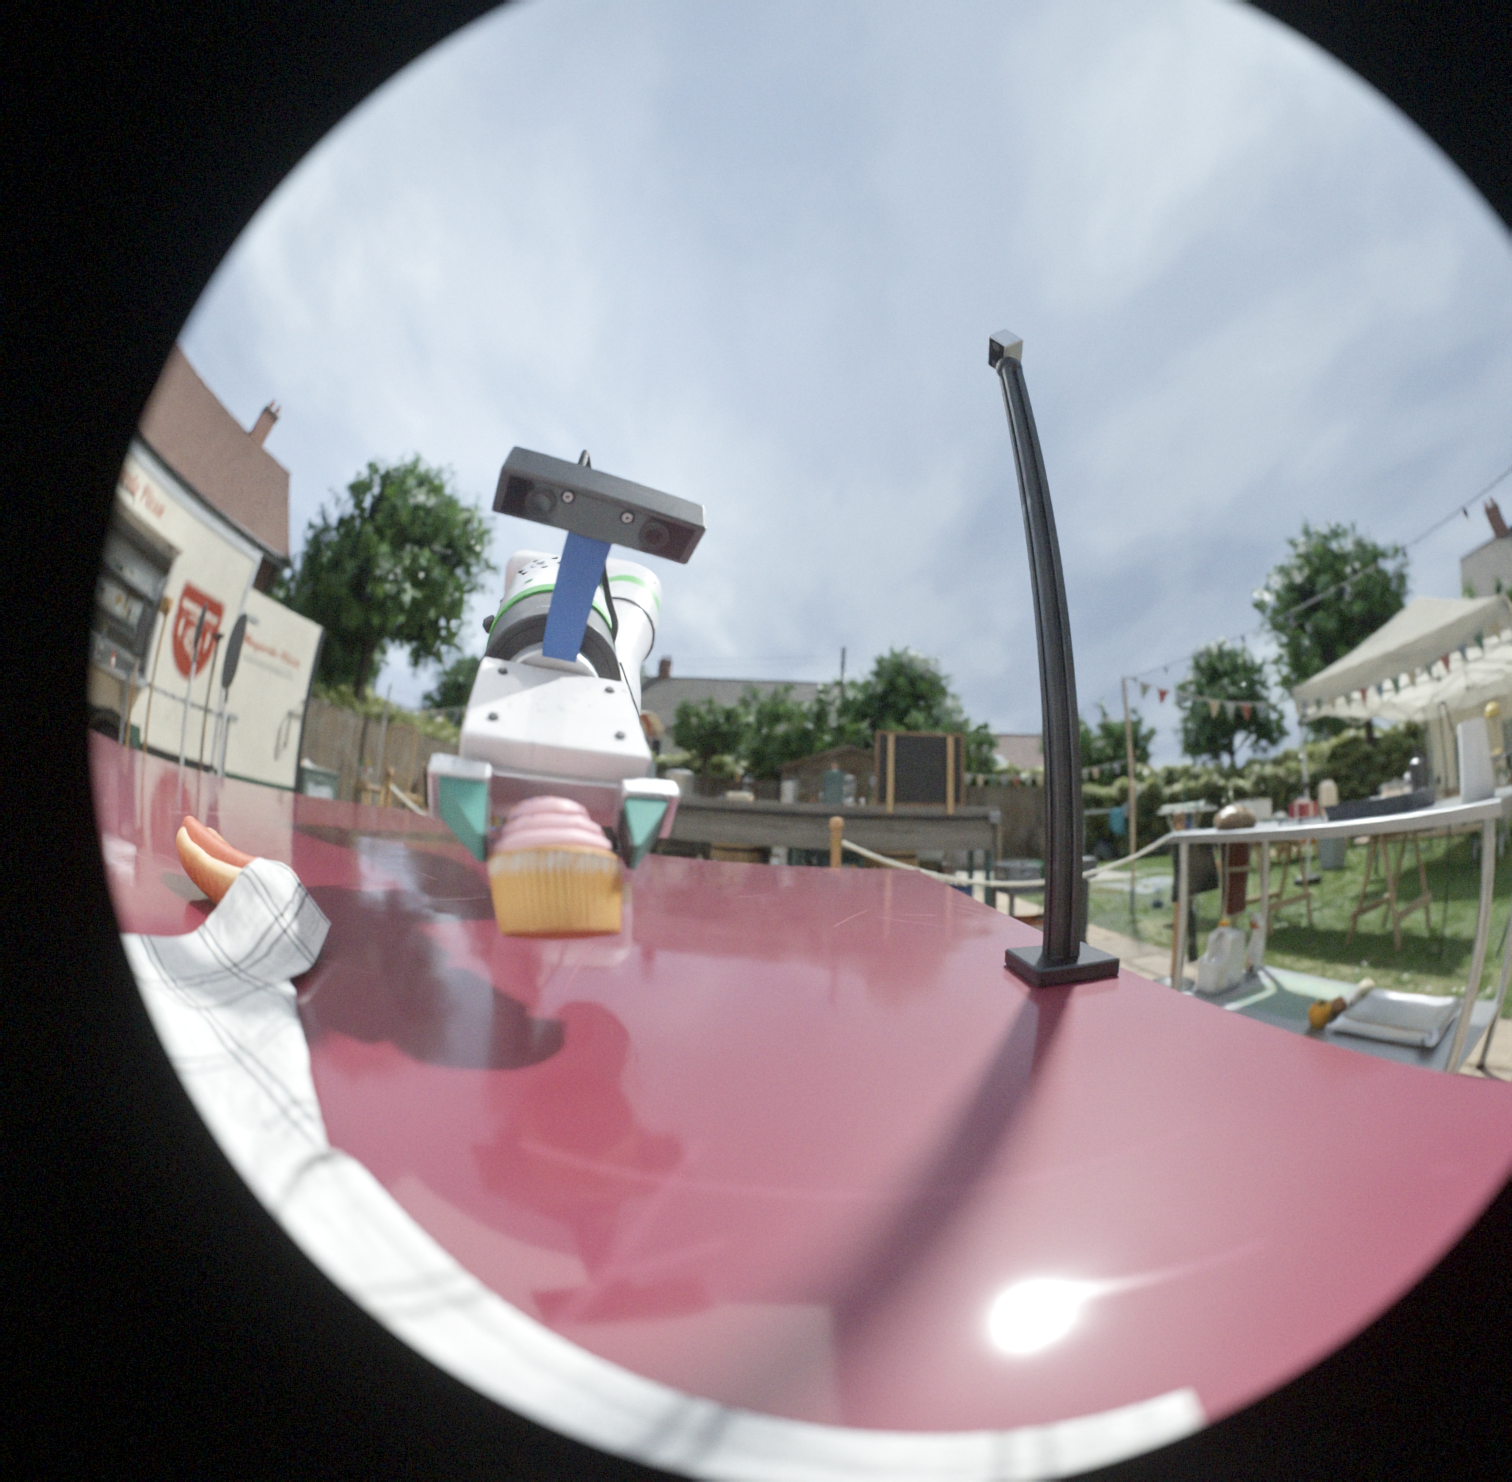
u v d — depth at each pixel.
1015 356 0.410
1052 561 0.343
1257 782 10.727
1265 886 1.595
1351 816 0.937
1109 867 2.192
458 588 7.413
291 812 0.351
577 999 0.184
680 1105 0.116
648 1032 0.168
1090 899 5.132
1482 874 0.391
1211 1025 0.156
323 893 0.171
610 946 0.286
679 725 9.899
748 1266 0.051
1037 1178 0.084
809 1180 0.087
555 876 0.149
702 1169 0.085
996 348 0.404
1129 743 4.675
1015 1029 0.194
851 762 8.798
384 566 5.519
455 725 26.105
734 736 9.739
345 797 4.660
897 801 3.518
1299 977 1.246
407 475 6.190
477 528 8.199
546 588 0.285
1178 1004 0.190
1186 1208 0.055
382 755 5.691
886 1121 0.120
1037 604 0.345
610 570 0.711
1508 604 1.419
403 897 0.246
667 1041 0.163
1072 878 0.289
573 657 0.252
